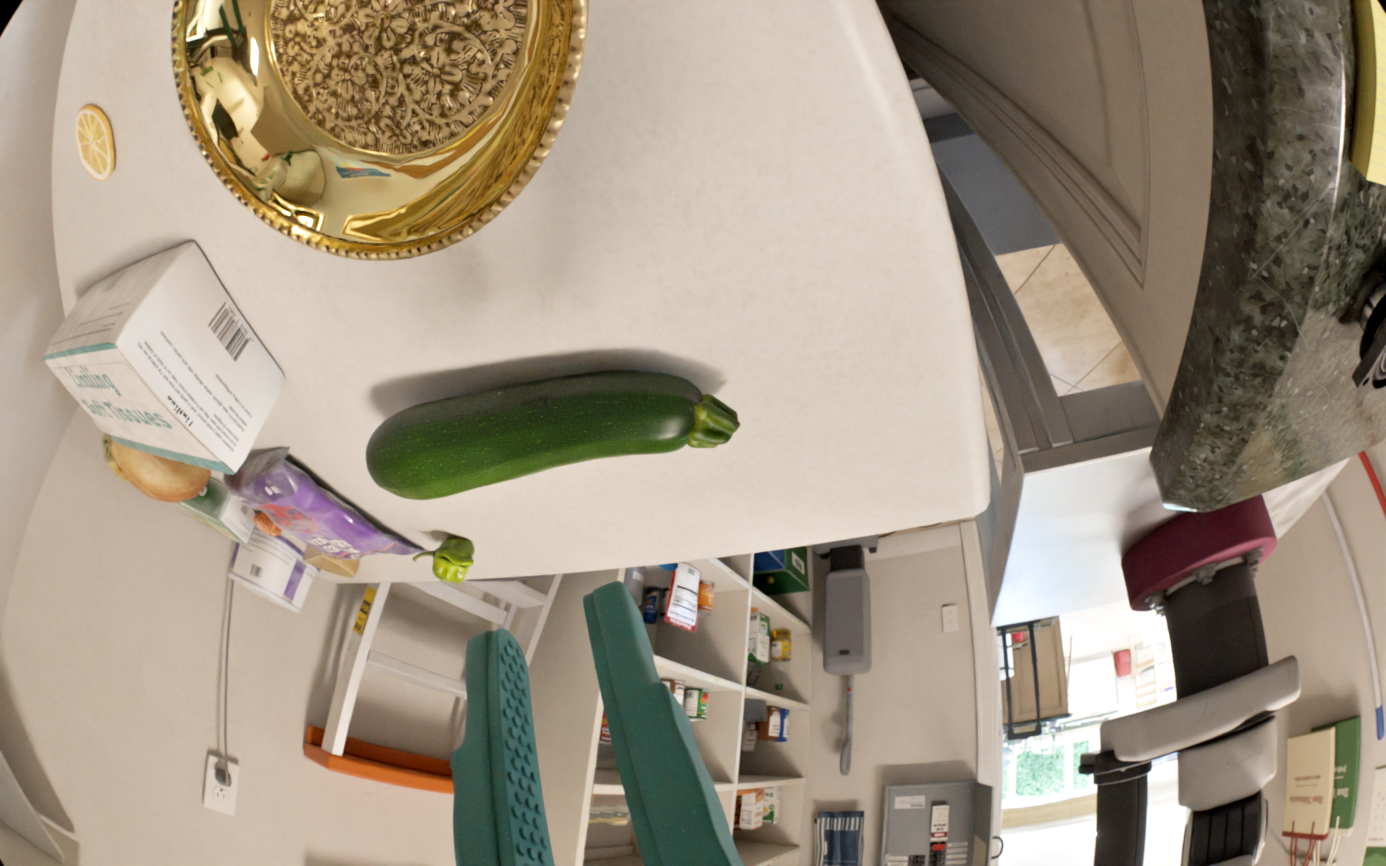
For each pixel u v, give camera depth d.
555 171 0.141
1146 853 2.093
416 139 0.126
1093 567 0.367
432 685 0.834
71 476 0.356
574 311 0.192
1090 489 0.260
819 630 2.223
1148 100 0.101
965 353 0.189
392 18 0.090
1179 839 1.998
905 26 0.470
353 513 0.389
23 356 0.154
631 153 0.135
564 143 0.132
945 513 0.299
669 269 0.172
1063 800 4.528
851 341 0.191
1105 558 0.350
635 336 0.201
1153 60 0.084
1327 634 0.498
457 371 0.229
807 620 2.240
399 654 0.946
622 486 0.308
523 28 0.099
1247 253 0.073
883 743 1.783
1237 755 0.164
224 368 0.187
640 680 0.097
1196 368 0.125
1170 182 0.115
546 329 0.201
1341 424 0.087
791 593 2.358
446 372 0.230
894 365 0.199
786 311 0.182
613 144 0.132
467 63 0.106
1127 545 0.326
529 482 0.317
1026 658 2.992
